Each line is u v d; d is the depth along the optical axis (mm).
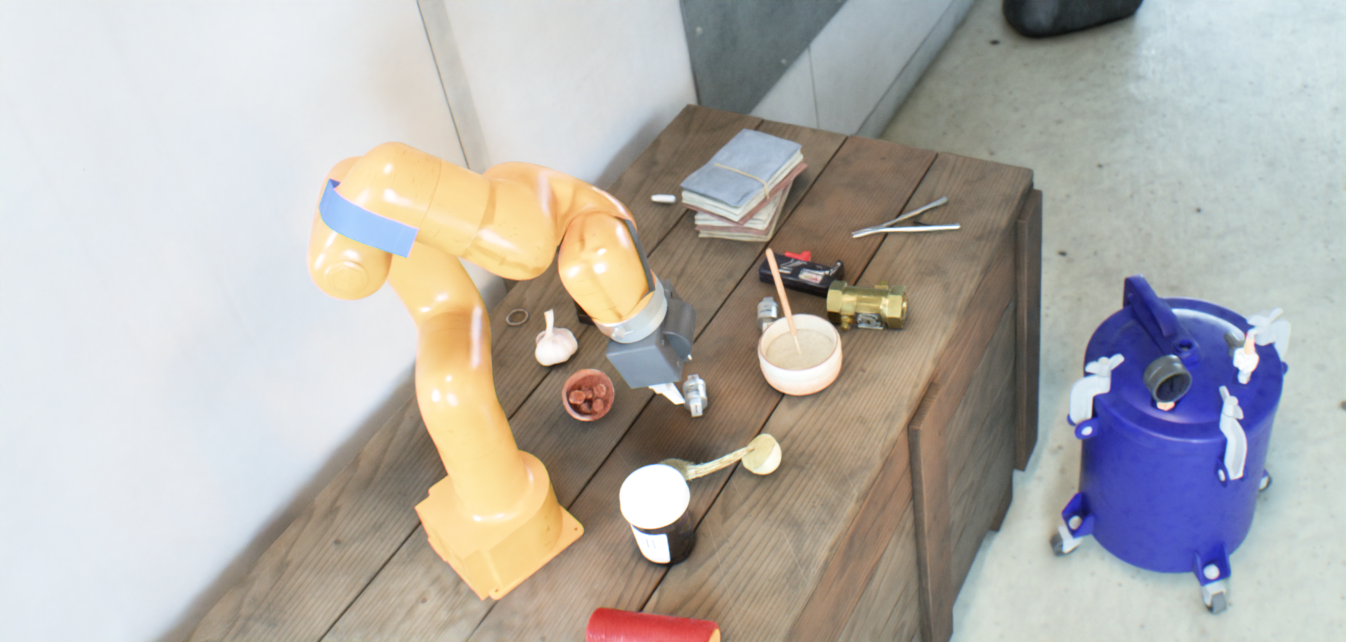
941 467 1544
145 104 1204
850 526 1322
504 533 1253
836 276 1624
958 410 1636
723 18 2250
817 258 1688
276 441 1432
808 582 1242
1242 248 2522
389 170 1046
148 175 1219
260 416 1404
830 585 1294
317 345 1475
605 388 1490
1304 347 2256
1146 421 1695
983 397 1748
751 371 1519
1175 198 2695
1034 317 1878
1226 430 1648
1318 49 3122
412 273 1245
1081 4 3296
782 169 1754
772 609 1219
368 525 1375
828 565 1281
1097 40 3309
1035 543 1983
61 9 1100
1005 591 1912
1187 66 3140
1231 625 1786
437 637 1233
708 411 1470
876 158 1869
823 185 1829
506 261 1096
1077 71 3191
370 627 1251
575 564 1298
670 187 1876
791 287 1637
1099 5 3304
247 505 1400
